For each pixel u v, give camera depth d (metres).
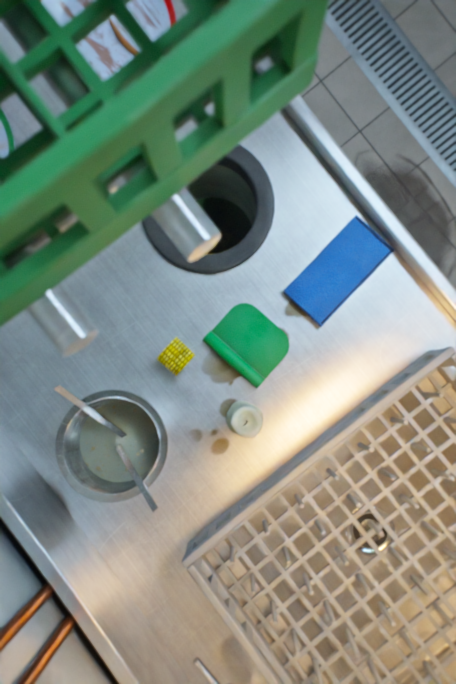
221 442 0.937
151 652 0.862
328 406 0.940
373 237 0.937
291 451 0.936
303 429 0.938
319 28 0.280
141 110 0.230
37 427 0.940
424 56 1.873
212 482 0.934
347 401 0.940
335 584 1.181
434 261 1.839
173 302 0.950
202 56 0.230
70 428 0.840
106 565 0.920
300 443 0.937
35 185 0.228
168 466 0.936
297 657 0.907
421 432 0.923
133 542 0.930
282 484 0.835
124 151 0.245
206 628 0.923
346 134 1.862
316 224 0.956
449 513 1.187
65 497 0.934
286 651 0.907
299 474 0.836
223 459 0.936
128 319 0.949
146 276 0.952
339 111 1.866
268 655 0.891
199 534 0.914
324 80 1.871
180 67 0.230
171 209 0.329
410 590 0.911
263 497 0.834
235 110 0.290
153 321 0.948
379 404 0.840
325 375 0.943
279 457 0.936
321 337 0.946
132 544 0.930
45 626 0.752
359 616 1.177
